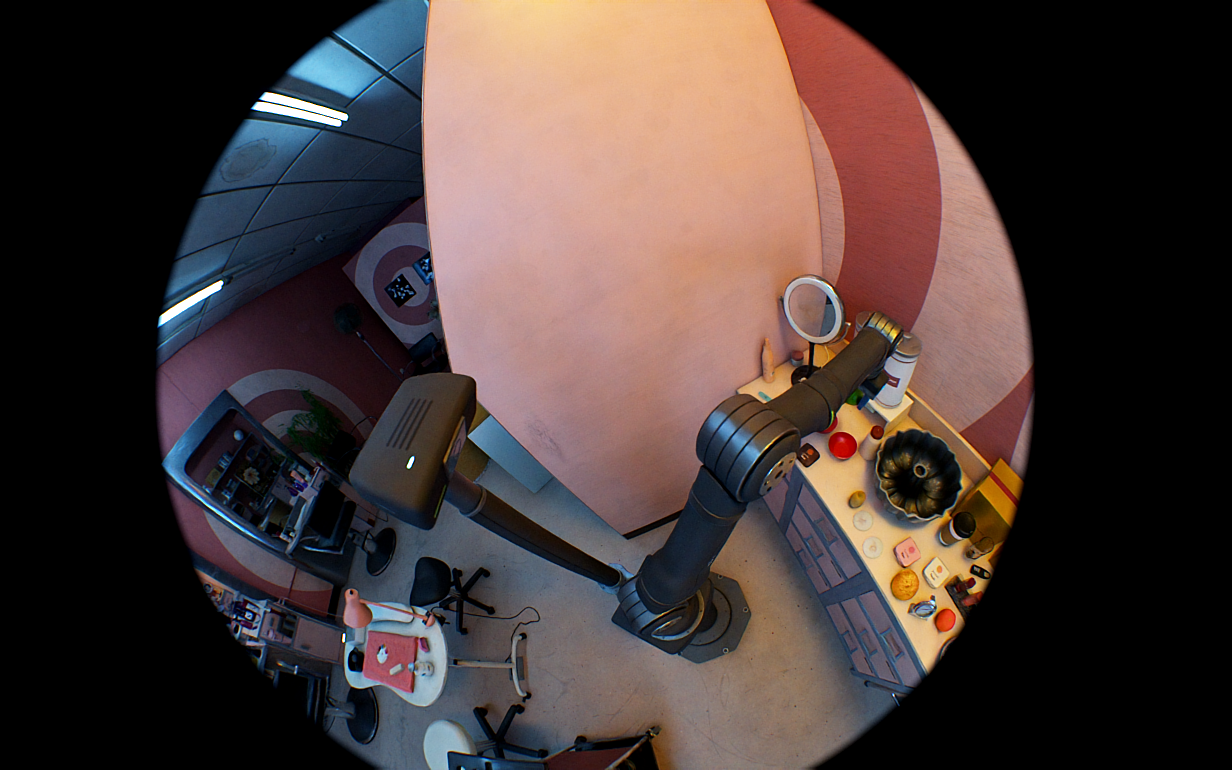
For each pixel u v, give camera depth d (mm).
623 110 466
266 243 1676
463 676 1247
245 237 1278
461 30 293
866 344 348
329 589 2048
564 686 1083
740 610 1042
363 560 2381
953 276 334
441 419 282
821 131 469
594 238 637
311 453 2468
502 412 882
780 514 1113
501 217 566
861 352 342
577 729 881
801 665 754
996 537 230
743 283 774
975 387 353
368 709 1060
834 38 240
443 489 273
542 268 656
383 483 217
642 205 606
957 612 238
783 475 283
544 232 607
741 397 311
